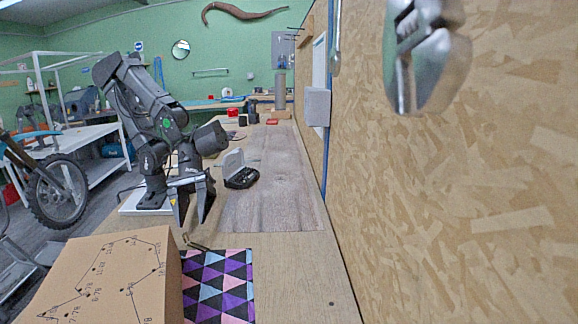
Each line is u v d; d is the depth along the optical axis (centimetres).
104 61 40.2
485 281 9.8
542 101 6.6
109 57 39.8
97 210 185.9
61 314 16.2
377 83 25.7
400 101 9.4
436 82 6.8
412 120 18.9
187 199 50.1
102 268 24.0
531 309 6.5
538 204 7.0
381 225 26.0
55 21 223.6
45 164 120.0
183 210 46.7
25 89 213.9
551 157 6.4
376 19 23.4
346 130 40.1
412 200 19.3
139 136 48.3
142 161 50.4
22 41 193.9
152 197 54.3
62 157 138.2
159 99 44.9
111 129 228.9
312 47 72.9
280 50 295.8
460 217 12.8
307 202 58.7
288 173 74.5
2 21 158.2
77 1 189.9
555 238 6.0
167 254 29.4
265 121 145.4
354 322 28.0
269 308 30.6
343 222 43.0
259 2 265.3
